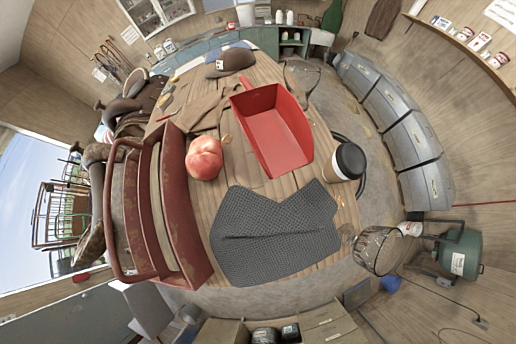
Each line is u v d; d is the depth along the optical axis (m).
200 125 0.292
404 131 0.703
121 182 0.261
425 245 0.599
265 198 0.251
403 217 0.921
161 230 0.176
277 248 0.232
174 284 0.131
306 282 0.905
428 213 0.654
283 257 0.226
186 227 0.207
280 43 1.165
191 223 0.231
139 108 0.347
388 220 0.954
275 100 0.277
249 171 0.271
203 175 0.212
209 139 0.216
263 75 0.350
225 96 0.322
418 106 0.491
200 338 0.358
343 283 0.847
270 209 0.241
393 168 1.083
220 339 0.398
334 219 0.240
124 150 0.280
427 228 0.633
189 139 0.300
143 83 0.348
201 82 0.374
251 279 0.217
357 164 0.155
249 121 0.294
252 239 0.238
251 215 0.244
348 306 0.668
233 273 0.221
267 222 0.231
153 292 0.539
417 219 0.682
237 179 0.269
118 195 0.238
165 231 0.179
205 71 0.404
